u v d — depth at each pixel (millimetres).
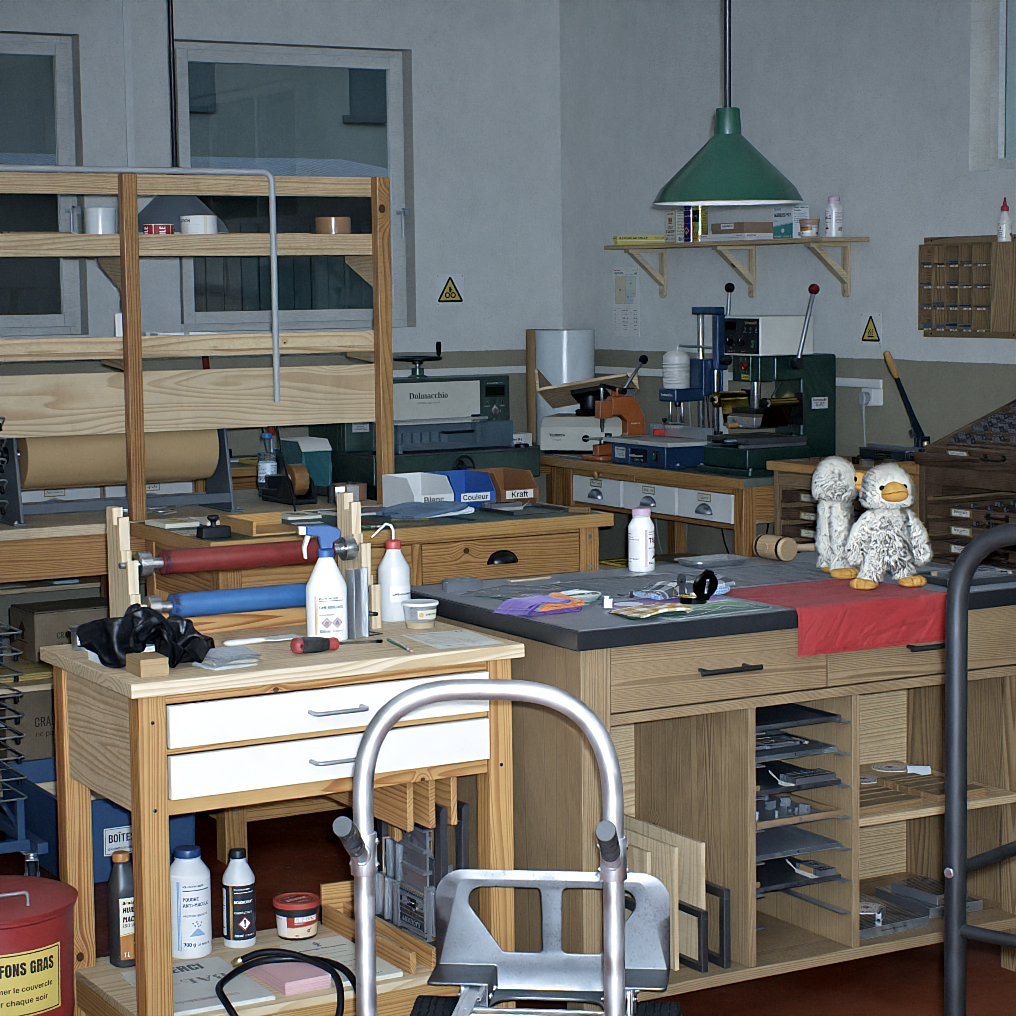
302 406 7015
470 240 10091
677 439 8746
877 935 5047
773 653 4789
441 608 4991
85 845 4657
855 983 5152
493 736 4612
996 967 5260
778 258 8913
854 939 4964
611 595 5000
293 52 9699
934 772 5403
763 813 4966
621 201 9871
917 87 8138
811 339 8371
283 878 6124
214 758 4303
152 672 4276
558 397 9564
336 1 9681
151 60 9295
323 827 6693
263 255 6913
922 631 4925
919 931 5083
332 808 6432
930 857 5514
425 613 4808
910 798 5062
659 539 9768
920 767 5380
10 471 6694
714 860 4915
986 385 7914
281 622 4885
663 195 5018
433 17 9914
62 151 9191
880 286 8381
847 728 4930
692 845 4853
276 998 4455
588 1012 4129
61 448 6706
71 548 6664
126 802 4343
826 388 8448
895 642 4891
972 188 7917
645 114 9668
